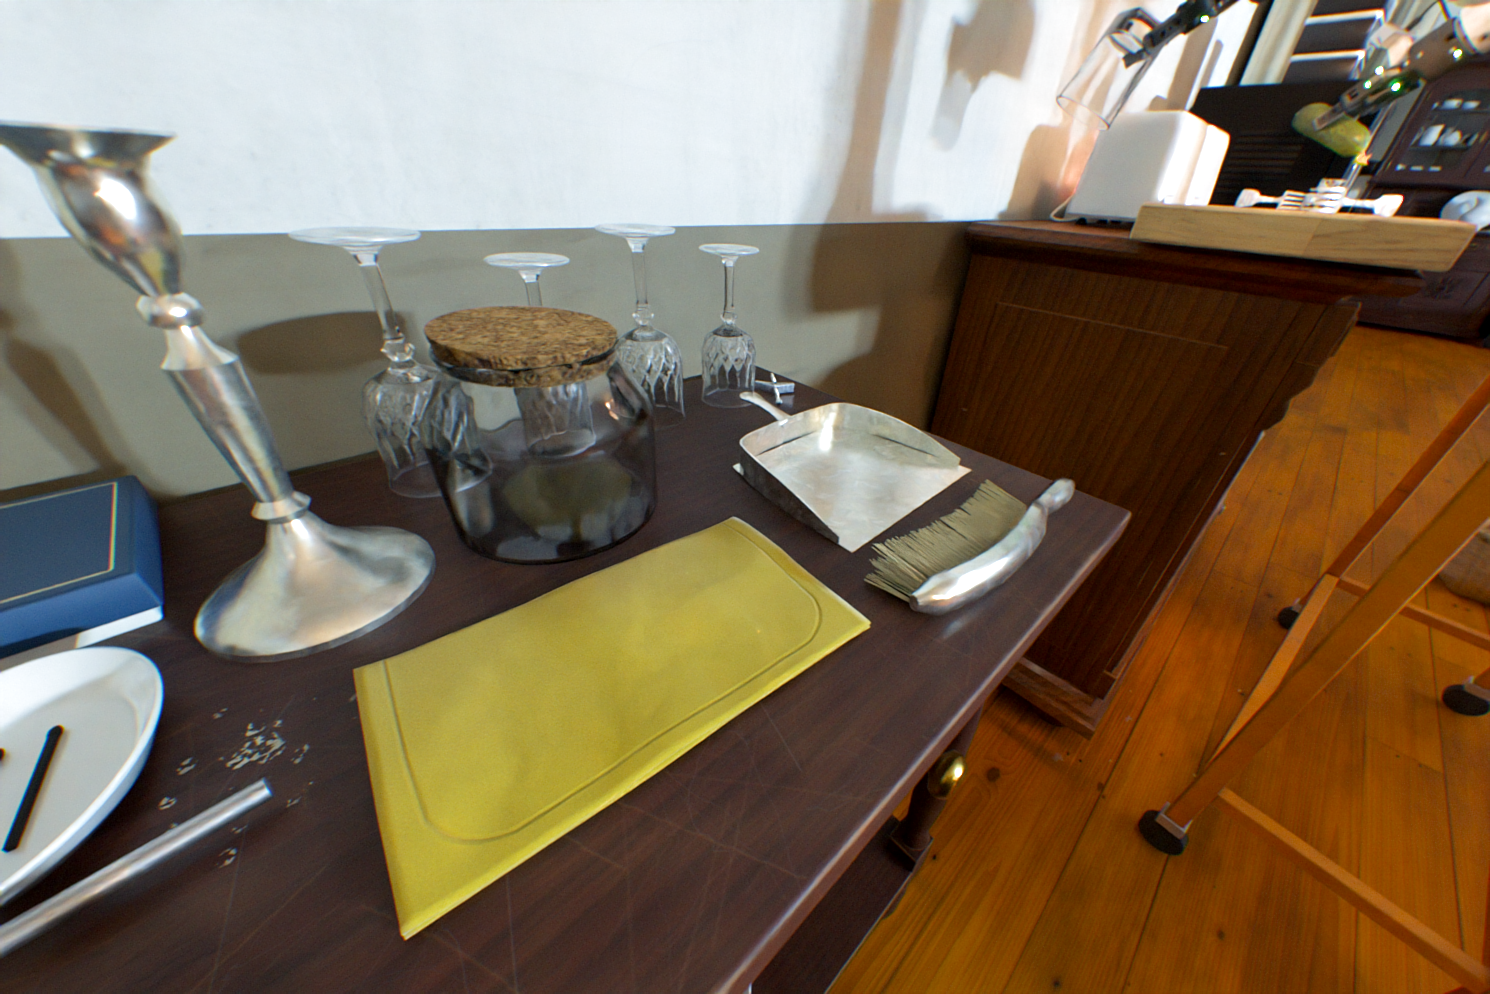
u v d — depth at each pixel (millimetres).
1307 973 800
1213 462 777
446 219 401
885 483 418
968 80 751
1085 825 971
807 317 728
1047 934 826
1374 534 1255
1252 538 1838
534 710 227
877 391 938
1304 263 618
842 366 833
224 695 229
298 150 333
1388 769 1101
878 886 680
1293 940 836
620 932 165
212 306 336
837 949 622
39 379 301
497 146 403
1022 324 900
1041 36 827
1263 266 638
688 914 170
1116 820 982
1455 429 1112
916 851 691
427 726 215
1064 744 1112
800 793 206
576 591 288
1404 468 2412
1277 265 630
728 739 224
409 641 260
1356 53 1084
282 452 392
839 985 760
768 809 200
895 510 385
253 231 334
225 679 236
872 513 380
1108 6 926
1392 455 2535
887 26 611
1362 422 2911
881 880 686
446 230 404
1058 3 821
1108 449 870
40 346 297
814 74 571
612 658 252
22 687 211
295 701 229
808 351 761
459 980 154
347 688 235
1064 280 836
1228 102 1163
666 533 348
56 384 306
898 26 622
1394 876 924
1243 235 620
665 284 554
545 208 445
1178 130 820
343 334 387
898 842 699
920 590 281
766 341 693
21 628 228
